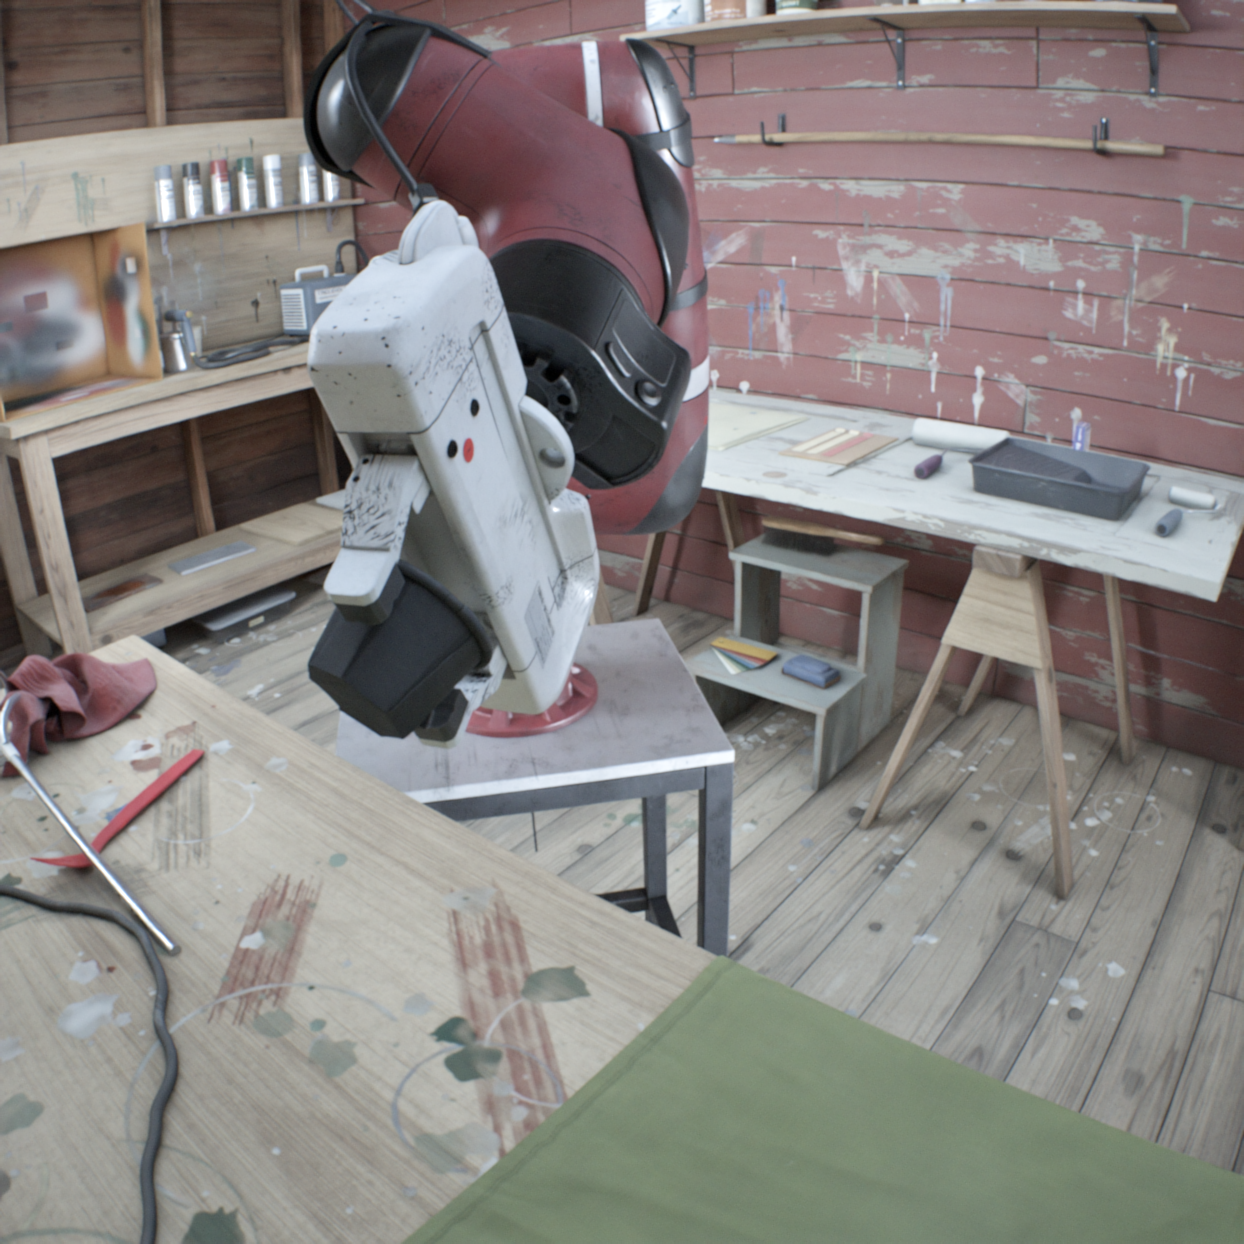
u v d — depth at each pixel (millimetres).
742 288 2753
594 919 598
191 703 868
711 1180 419
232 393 2932
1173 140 1859
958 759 2401
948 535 1750
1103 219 2042
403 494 296
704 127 2625
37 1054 474
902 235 2388
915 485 1962
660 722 1204
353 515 299
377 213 3624
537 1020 521
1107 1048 1511
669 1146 439
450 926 593
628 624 1471
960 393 2450
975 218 2246
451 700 351
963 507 1803
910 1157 422
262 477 3818
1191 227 1913
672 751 1143
